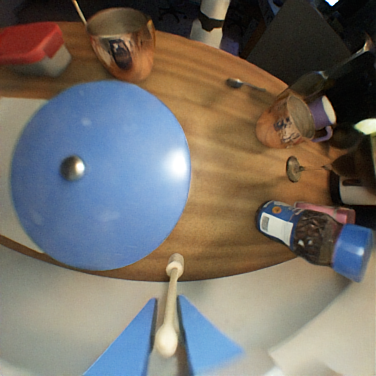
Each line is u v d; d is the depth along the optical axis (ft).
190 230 0.579
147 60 0.459
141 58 0.422
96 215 0.246
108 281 0.412
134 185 0.284
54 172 0.222
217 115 0.708
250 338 0.246
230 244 0.628
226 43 1.572
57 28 0.294
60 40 0.338
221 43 1.539
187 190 0.325
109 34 0.390
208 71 0.740
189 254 0.559
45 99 0.424
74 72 0.486
